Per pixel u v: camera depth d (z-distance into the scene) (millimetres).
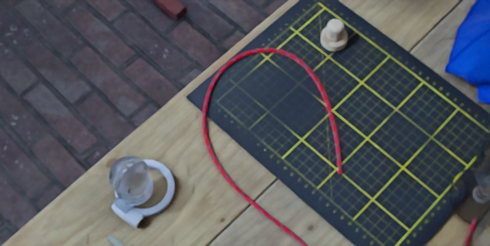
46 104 1815
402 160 757
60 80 1849
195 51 1877
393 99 793
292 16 851
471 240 715
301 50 828
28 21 1946
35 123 1791
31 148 1756
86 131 1774
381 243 714
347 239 720
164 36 1905
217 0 1956
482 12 844
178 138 782
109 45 1896
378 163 756
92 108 1805
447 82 801
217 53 1873
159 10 1947
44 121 1792
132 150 777
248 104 795
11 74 1863
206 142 774
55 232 734
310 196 741
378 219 726
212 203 745
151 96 1817
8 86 1847
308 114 787
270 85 806
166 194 743
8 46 1908
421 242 713
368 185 744
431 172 749
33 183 1710
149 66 1860
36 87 1842
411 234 717
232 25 1915
